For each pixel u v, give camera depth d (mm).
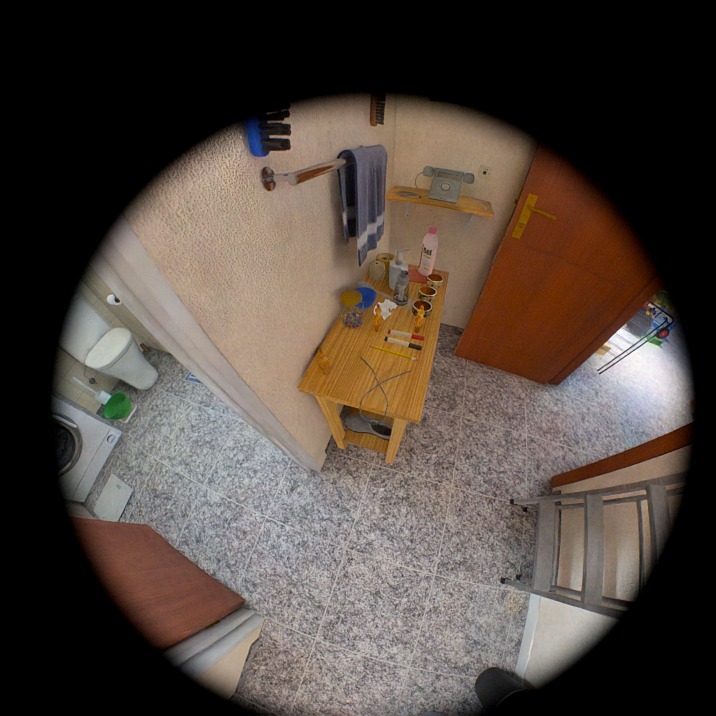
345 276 785
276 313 479
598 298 834
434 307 839
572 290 871
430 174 770
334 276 699
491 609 851
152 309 242
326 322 755
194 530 1001
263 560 959
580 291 855
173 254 218
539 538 797
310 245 509
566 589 631
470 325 1307
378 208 616
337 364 693
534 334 1176
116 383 1468
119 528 759
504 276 972
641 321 1757
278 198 345
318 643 790
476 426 1315
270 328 476
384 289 894
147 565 671
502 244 847
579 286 839
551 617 692
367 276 945
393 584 925
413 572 950
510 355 1381
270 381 538
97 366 1003
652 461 569
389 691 685
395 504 1104
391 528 1048
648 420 1341
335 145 415
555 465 1190
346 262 752
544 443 1259
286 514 1070
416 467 1196
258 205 311
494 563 955
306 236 479
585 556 571
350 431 1123
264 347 476
